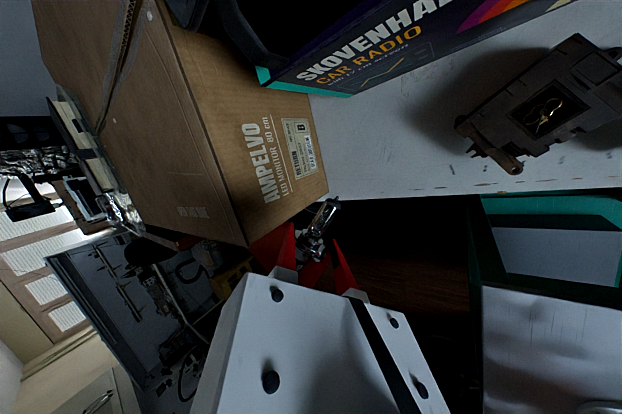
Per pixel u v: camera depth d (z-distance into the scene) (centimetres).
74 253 225.5
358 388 8.1
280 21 11.5
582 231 49.9
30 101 95.7
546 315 29.4
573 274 53.9
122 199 66.6
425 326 127.0
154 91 24.3
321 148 39.4
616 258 48.3
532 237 56.0
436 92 25.9
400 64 22.4
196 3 11.9
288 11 11.0
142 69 23.9
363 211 89.3
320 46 13.6
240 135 24.5
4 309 338.3
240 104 24.6
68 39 36.3
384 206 112.6
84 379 292.9
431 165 29.3
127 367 235.7
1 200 318.7
